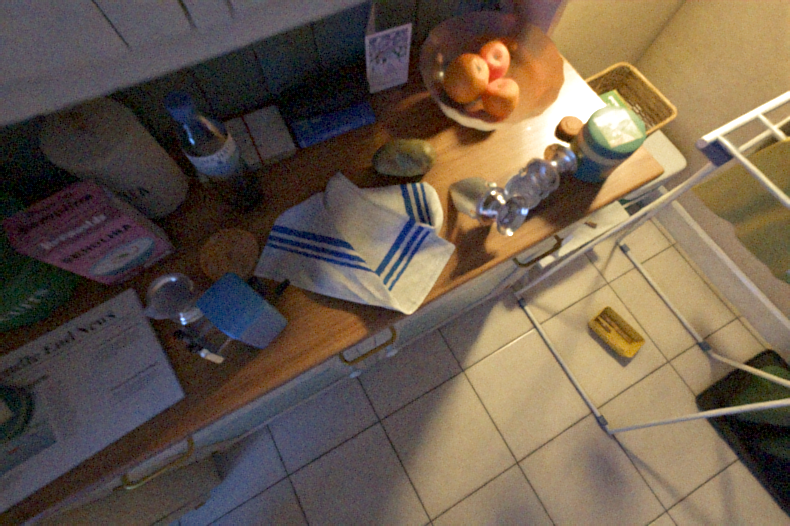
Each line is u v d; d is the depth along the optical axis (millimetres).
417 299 550
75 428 482
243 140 620
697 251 1516
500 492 1258
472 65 593
